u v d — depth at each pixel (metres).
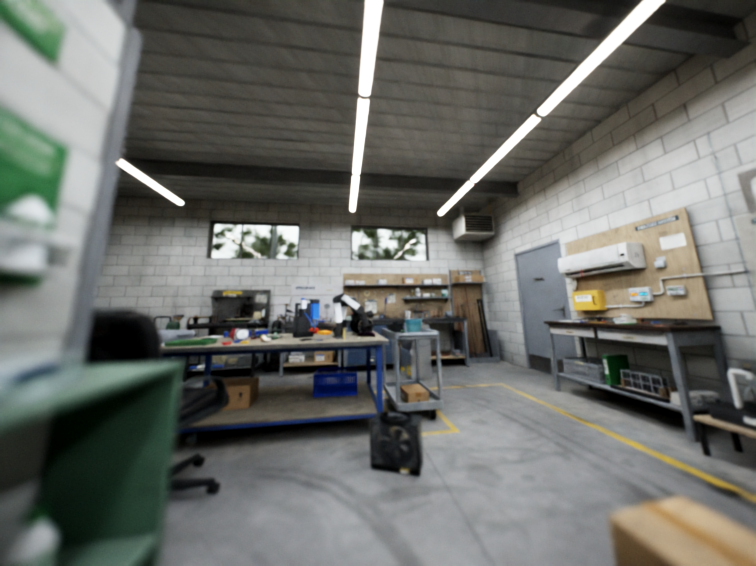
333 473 1.532
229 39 2.015
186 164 3.640
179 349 1.811
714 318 2.066
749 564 0.574
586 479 1.439
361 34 1.988
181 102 2.596
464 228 4.627
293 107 2.685
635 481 1.415
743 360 1.884
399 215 5.341
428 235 5.355
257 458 1.705
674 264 2.270
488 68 2.310
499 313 4.882
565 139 3.273
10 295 0.609
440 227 5.430
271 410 2.039
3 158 0.585
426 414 2.374
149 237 4.550
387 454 1.554
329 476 1.505
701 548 0.615
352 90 2.514
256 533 1.125
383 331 2.798
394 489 1.386
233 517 1.215
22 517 0.635
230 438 1.984
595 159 3.045
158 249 4.535
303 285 4.762
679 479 1.425
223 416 1.936
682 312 2.214
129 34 0.935
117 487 0.690
